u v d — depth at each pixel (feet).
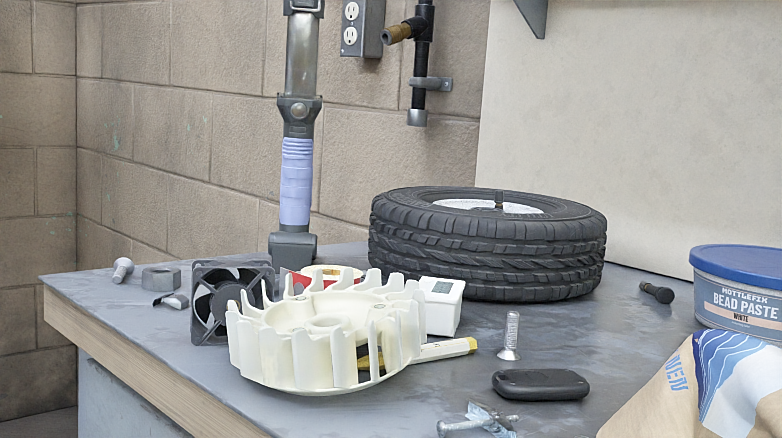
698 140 2.853
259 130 5.179
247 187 5.336
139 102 6.516
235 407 1.562
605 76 3.123
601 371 1.908
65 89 7.459
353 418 1.544
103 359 2.095
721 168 2.797
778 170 2.652
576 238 2.445
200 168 5.812
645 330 2.275
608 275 2.950
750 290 2.183
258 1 5.086
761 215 2.703
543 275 2.408
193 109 5.834
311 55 2.537
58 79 7.402
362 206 4.427
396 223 2.541
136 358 1.935
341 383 1.548
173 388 1.791
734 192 2.767
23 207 7.390
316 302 1.861
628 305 2.539
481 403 1.566
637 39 3.009
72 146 7.600
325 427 1.496
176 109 6.035
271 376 1.569
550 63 3.317
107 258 7.236
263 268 1.899
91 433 2.302
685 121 2.886
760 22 2.667
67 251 7.734
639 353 2.064
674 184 2.933
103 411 2.223
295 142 2.588
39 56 7.257
